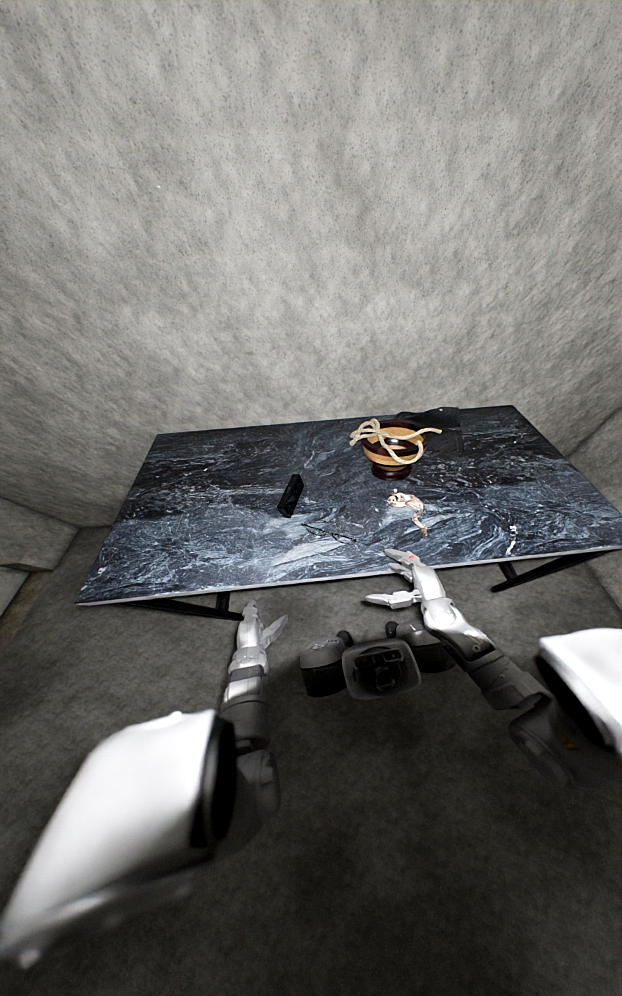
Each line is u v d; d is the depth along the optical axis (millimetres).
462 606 1219
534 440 818
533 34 371
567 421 1103
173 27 346
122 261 543
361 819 827
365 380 843
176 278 575
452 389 904
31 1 325
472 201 511
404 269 596
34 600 1302
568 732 180
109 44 352
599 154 473
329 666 472
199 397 845
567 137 453
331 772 893
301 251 554
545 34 372
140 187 460
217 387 819
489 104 418
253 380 808
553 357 829
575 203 526
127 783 109
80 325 638
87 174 443
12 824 841
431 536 615
